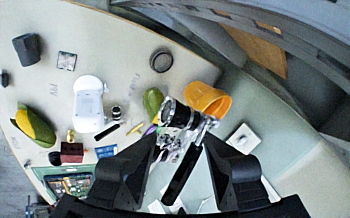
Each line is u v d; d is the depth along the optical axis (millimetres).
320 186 218
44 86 211
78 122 189
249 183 62
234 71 467
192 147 112
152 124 498
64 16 156
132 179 104
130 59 288
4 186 925
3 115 173
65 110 278
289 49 54
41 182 374
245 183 63
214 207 476
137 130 459
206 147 122
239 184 63
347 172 167
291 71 312
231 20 75
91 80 265
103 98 320
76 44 202
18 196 1200
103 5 630
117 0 365
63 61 203
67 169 414
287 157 308
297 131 295
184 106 128
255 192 57
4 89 151
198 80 455
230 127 469
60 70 215
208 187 514
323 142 233
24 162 280
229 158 75
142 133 506
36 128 212
